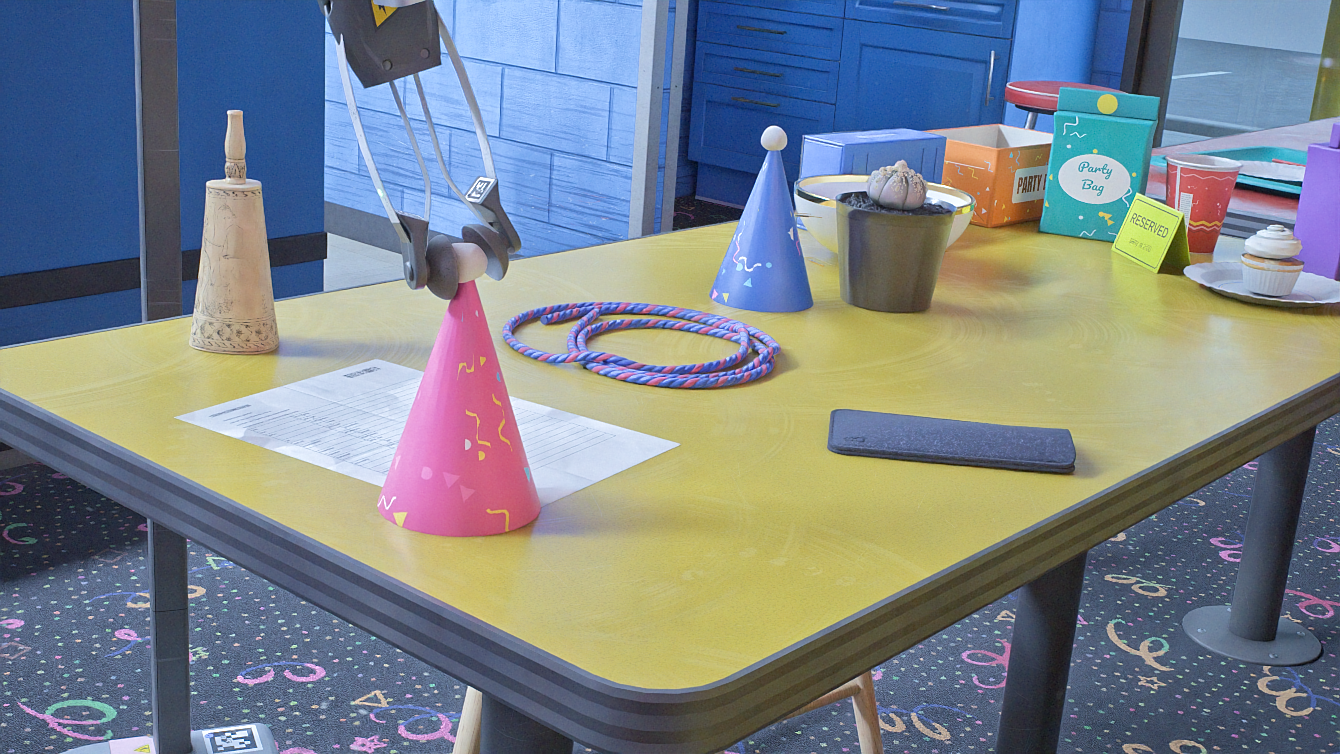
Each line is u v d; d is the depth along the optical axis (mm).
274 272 3436
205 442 1126
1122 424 1308
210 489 1043
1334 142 1858
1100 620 2730
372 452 1128
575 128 4347
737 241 1590
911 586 972
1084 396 1375
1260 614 2659
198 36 3163
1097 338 1564
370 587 941
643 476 1120
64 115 2992
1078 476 1181
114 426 1144
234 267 1311
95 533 2790
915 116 5334
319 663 2398
